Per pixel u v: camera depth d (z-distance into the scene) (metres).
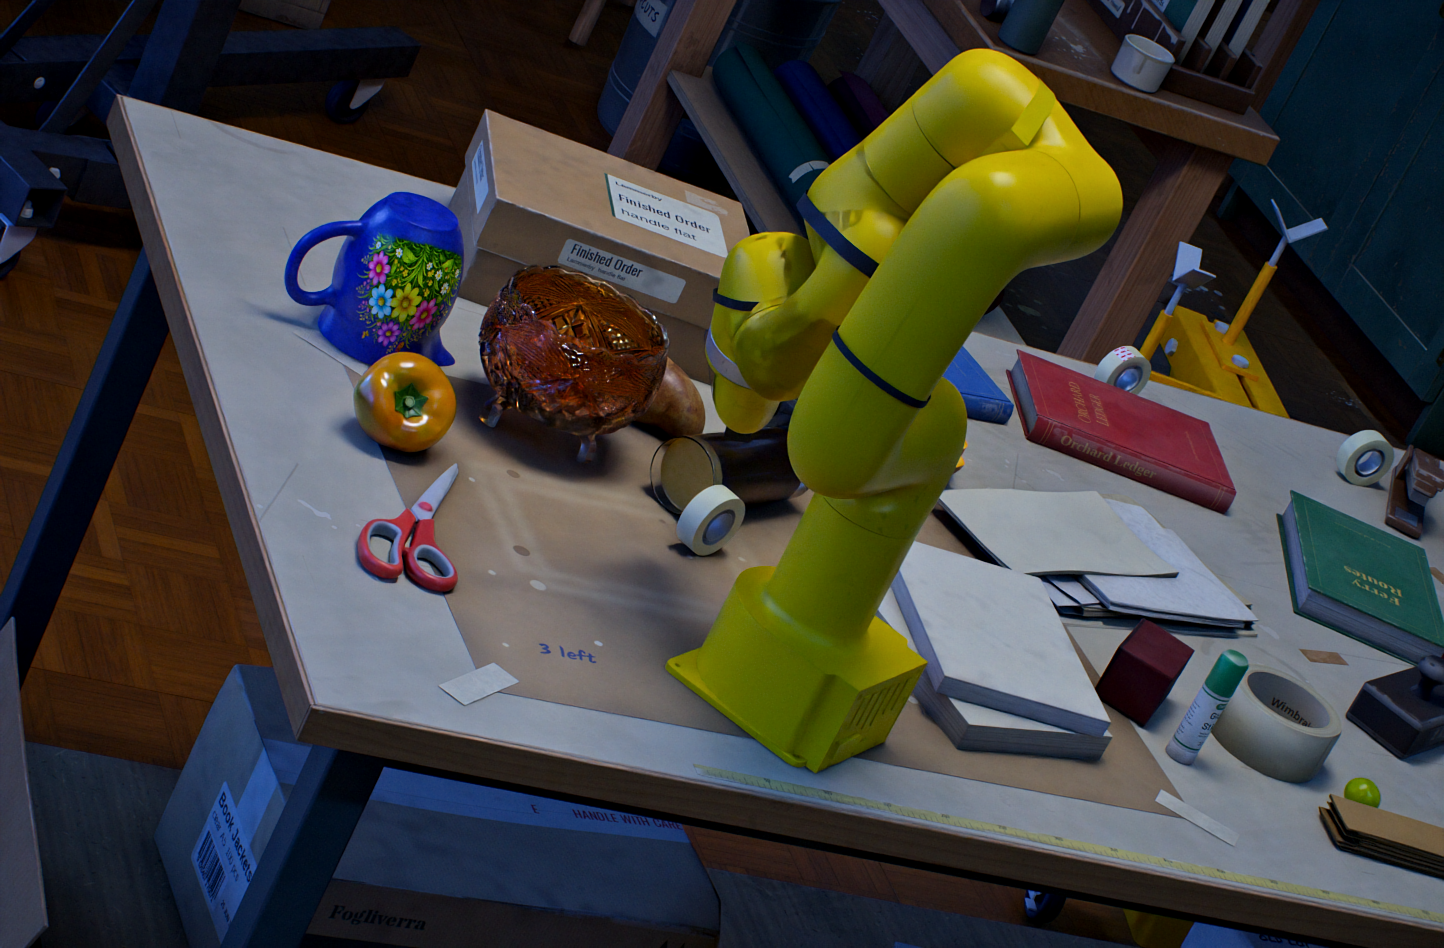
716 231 3.071
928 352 2.327
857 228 2.430
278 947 2.480
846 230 2.433
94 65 4.406
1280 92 6.610
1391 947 2.738
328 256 2.924
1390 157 6.262
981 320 5.036
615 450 2.840
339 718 2.318
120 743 3.584
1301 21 6.687
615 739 2.440
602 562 2.660
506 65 5.774
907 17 4.756
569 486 2.747
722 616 2.553
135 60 4.734
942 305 2.312
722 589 2.709
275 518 2.501
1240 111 4.662
